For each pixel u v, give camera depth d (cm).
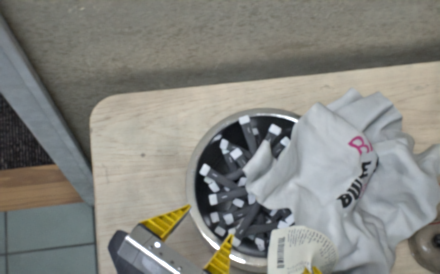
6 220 165.9
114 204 92.8
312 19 88.0
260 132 92.0
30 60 89.6
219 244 82.1
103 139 95.4
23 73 89.0
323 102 97.9
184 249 91.3
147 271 66.3
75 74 95.4
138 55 91.9
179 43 89.9
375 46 98.7
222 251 75.5
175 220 76.6
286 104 97.7
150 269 66.1
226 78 103.2
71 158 128.2
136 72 97.1
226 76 102.5
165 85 103.0
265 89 98.2
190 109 97.0
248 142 86.8
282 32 90.5
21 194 167.8
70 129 116.6
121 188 93.4
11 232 165.1
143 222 74.0
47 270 162.8
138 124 96.1
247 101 97.6
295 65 101.7
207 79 102.7
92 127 95.8
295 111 97.4
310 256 77.4
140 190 93.4
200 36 88.7
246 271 90.7
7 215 166.3
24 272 162.6
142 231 67.3
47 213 166.7
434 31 96.4
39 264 163.2
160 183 93.8
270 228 85.2
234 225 91.1
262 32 89.8
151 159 94.7
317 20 88.4
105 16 80.8
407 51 101.9
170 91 97.7
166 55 92.9
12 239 164.7
